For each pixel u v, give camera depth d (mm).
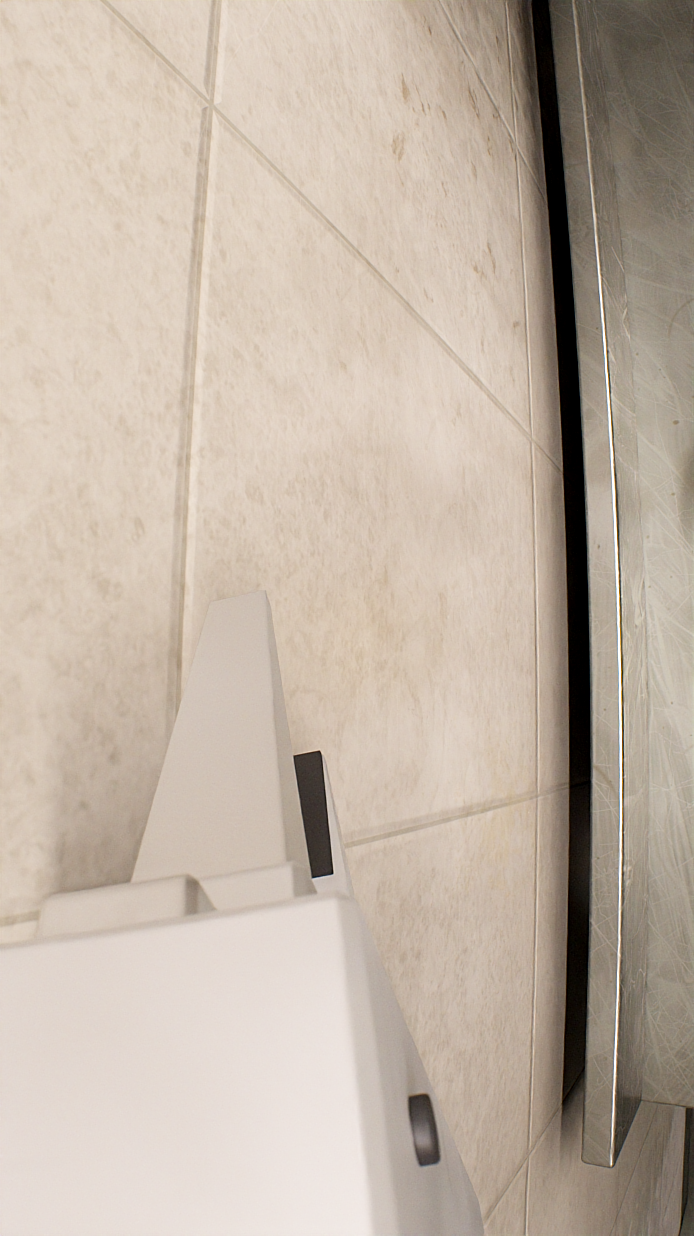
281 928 62
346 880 167
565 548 524
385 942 274
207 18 207
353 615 265
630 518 519
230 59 216
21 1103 55
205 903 70
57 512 159
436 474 334
